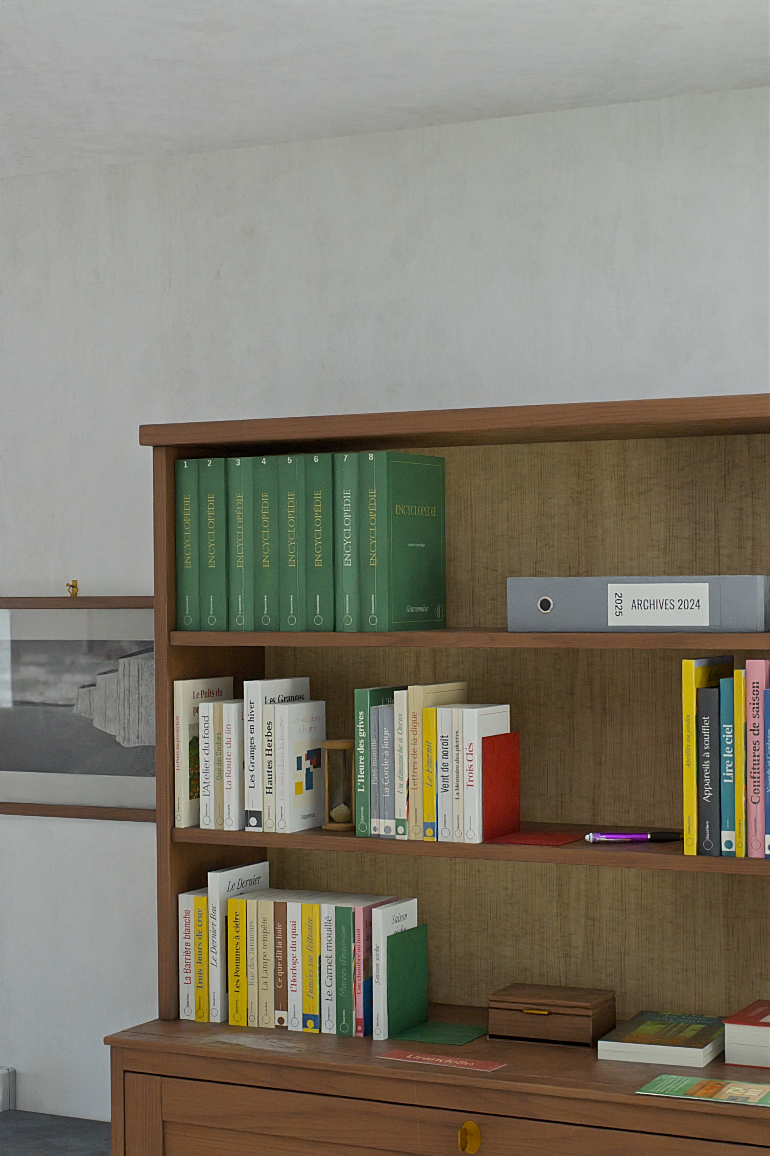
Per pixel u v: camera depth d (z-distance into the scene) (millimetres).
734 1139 2500
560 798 3023
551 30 2595
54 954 3462
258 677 3231
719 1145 2508
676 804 2943
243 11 2494
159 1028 2955
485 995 3080
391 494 2879
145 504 3375
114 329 3400
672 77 2846
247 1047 2830
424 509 2968
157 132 3164
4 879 3508
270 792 2949
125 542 3393
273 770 2947
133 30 2575
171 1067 2864
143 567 3377
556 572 3024
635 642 2687
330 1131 2751
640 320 2988
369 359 3187
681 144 2958
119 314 3395
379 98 2955
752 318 2913
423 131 3143
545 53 2709
